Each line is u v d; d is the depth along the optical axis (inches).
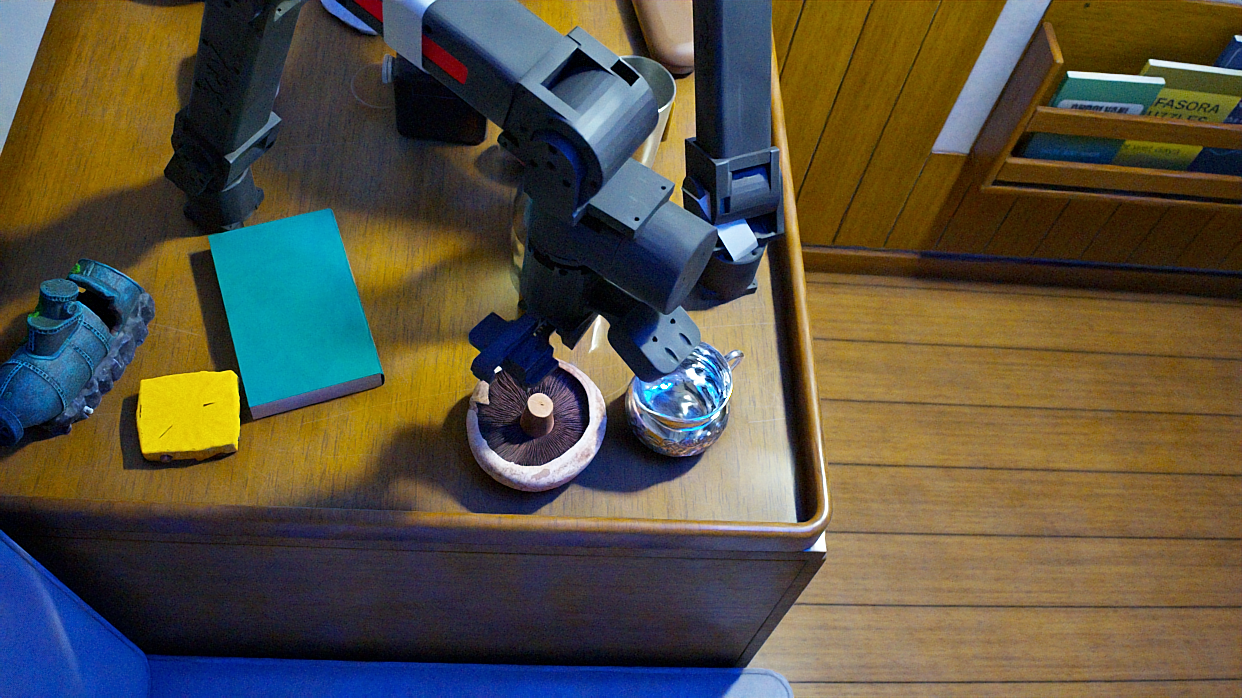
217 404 36.51
